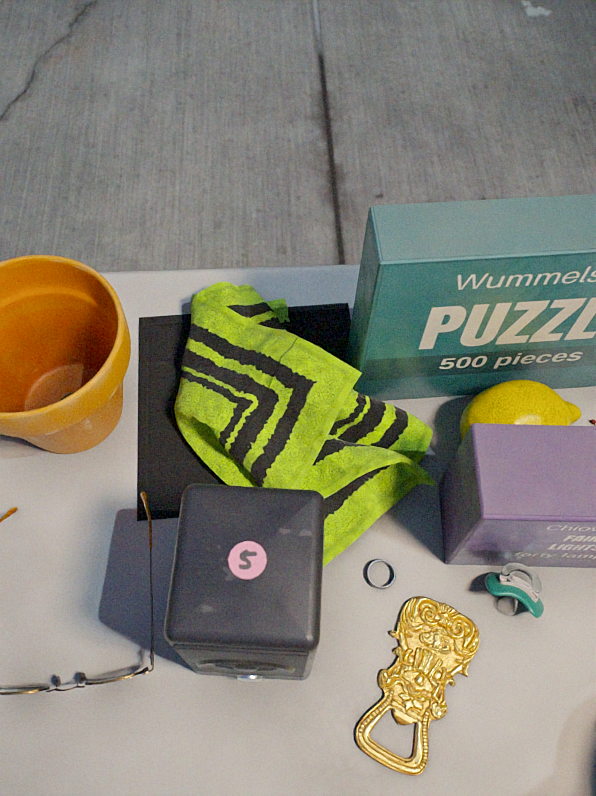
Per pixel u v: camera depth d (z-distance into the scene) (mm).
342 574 559
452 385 617
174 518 579
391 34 2042
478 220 474
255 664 415
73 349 620
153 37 2017
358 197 1739
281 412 578
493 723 510
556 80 1959
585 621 545
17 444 608
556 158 1815
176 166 1778
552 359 591
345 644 534
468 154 1817
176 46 2000
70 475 595
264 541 408
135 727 505
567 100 1921
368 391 614
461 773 495
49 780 488
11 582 552
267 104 1893
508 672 527
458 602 551
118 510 581
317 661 528
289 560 403
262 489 425
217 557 403
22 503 583
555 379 624
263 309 654
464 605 550
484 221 474
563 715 514
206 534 410
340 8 2096
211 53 1988
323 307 680
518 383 572
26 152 1793
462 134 1851
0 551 563
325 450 576
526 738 506
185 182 1753
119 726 505
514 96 1925
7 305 563
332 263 1640
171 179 1757
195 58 1977
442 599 552
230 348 612
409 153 1815
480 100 1915
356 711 512
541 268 476
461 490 515
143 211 1706
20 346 595
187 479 594
